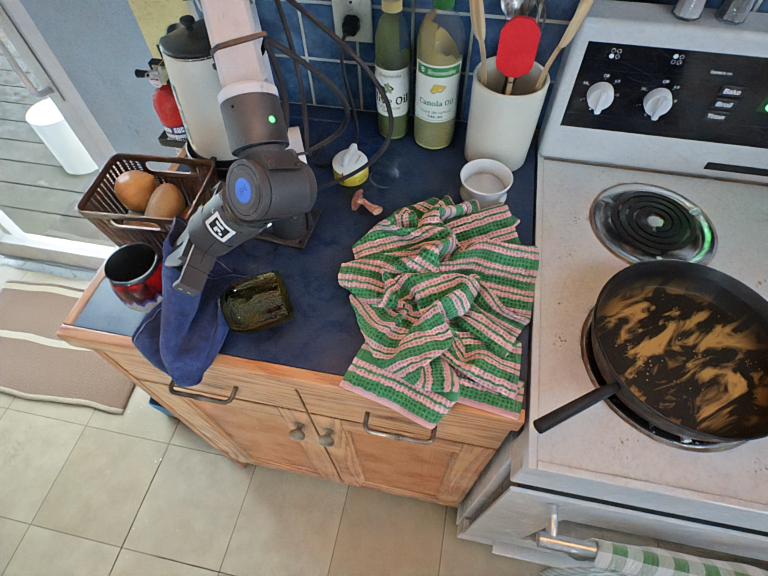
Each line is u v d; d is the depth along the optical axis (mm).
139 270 698
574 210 796
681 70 691
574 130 811
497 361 627
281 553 1309
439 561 1292
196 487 1411
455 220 755
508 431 674
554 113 793
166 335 608
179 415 1012
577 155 852
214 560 1301
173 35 715
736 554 717
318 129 931
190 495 1399
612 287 654
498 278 711
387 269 688
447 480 1018
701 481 547
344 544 1319
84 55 993
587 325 667
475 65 835
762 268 721
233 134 430
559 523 787
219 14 424
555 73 818
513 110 732
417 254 672
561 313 681
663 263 657
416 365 587
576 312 681
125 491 1407
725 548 697
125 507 1382
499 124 758
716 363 613
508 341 631
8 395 1587
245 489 1406
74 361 1650
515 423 599
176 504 1385
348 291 708
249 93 422
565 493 656
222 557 1305
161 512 1373
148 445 1485
